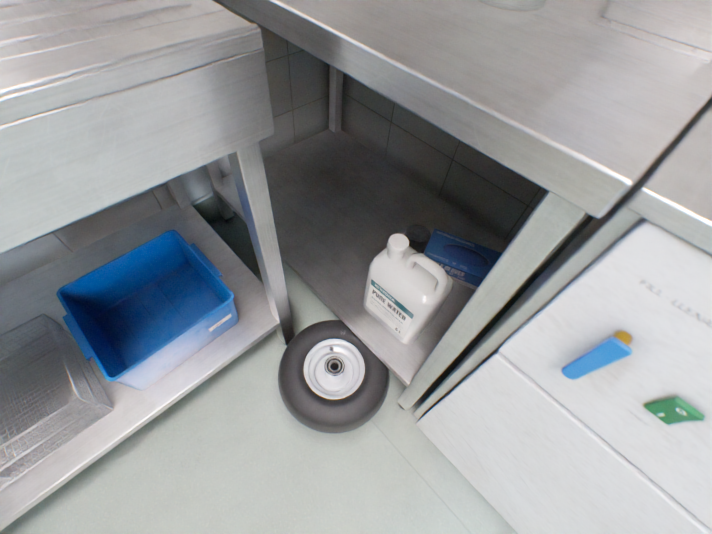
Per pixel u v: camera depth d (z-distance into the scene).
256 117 0.432
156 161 0.380
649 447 0.363
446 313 0.987
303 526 0.839
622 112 0.300
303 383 0.922
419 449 0.953
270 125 0.455
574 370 0.355
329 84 1.347
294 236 1.128
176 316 0.932
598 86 0.327
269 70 1.149
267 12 0.440
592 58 0.365
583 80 0.333
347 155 1.400
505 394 0.509
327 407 0.885
